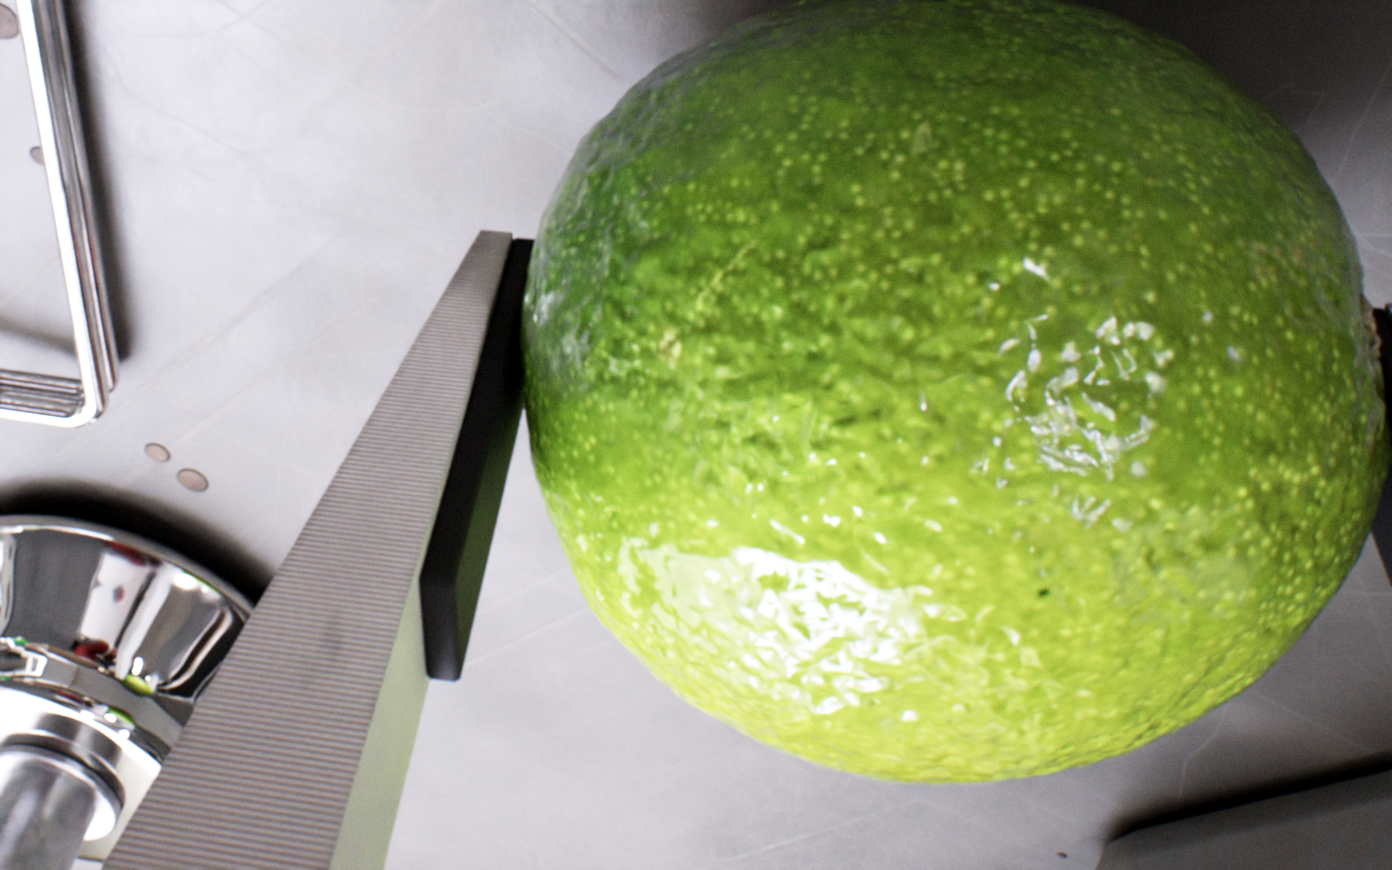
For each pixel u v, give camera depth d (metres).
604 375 0.091
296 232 0.146
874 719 0.087
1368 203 0.117
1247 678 0.088
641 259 0.090
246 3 0.132
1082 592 0.080
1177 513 0.080
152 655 0.172
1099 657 0.082
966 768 0.090
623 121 0.100
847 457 0.082
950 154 0.084
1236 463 0.080
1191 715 0.088
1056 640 0.082
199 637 0.173
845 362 0.082
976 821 0.172
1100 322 0.080
